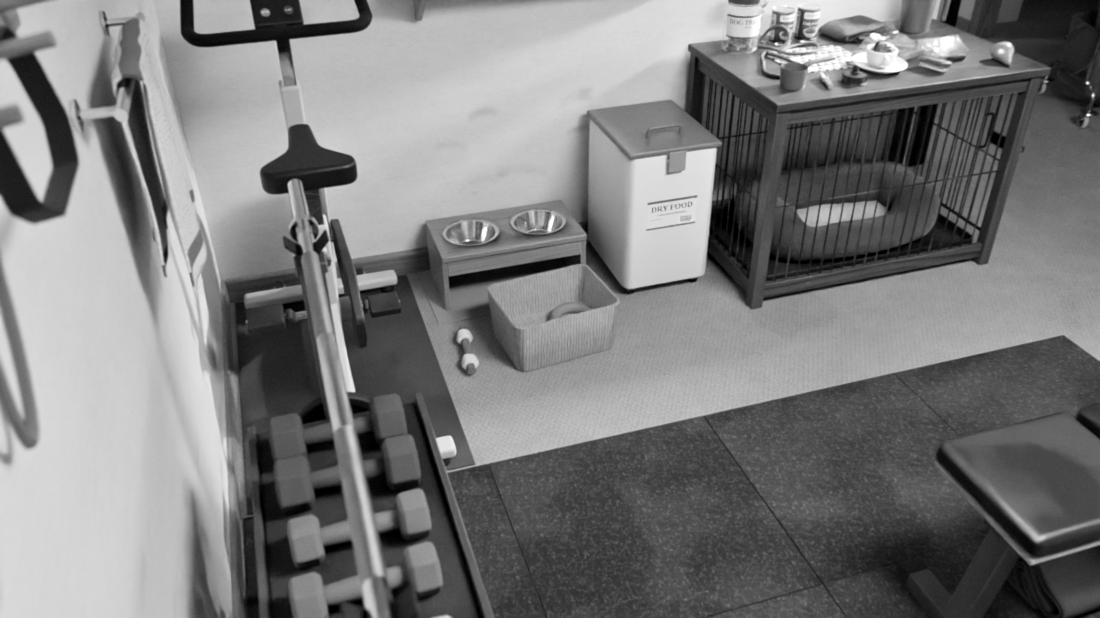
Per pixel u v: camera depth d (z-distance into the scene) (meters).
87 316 1.127
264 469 1.497
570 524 2.194
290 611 1.261
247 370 2.719
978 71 2.792
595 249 3.217
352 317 2.383
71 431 0.967
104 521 1.033
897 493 2.270
